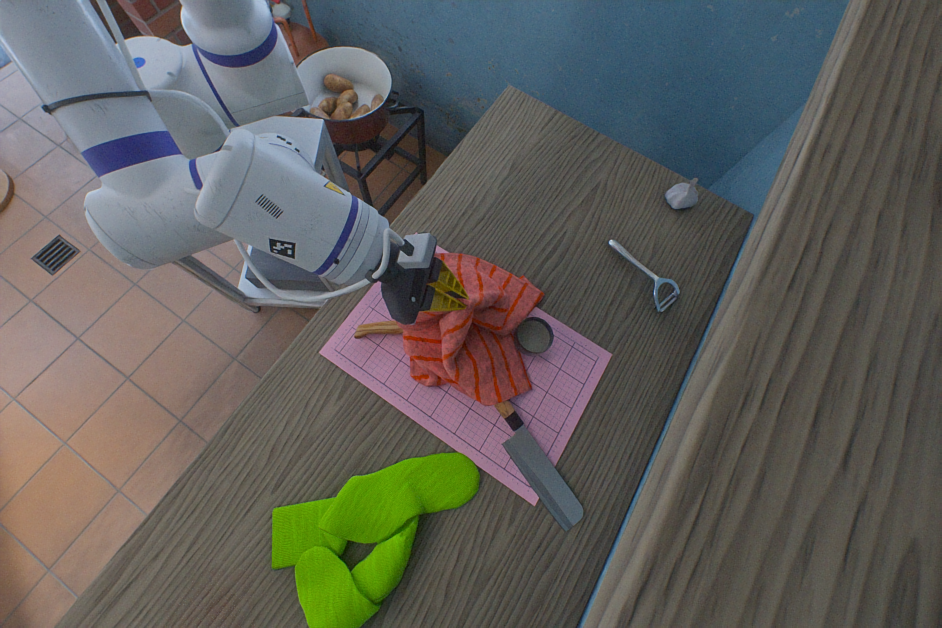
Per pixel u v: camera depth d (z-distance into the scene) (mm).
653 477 160
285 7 1382
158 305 1541
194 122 734
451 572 539
